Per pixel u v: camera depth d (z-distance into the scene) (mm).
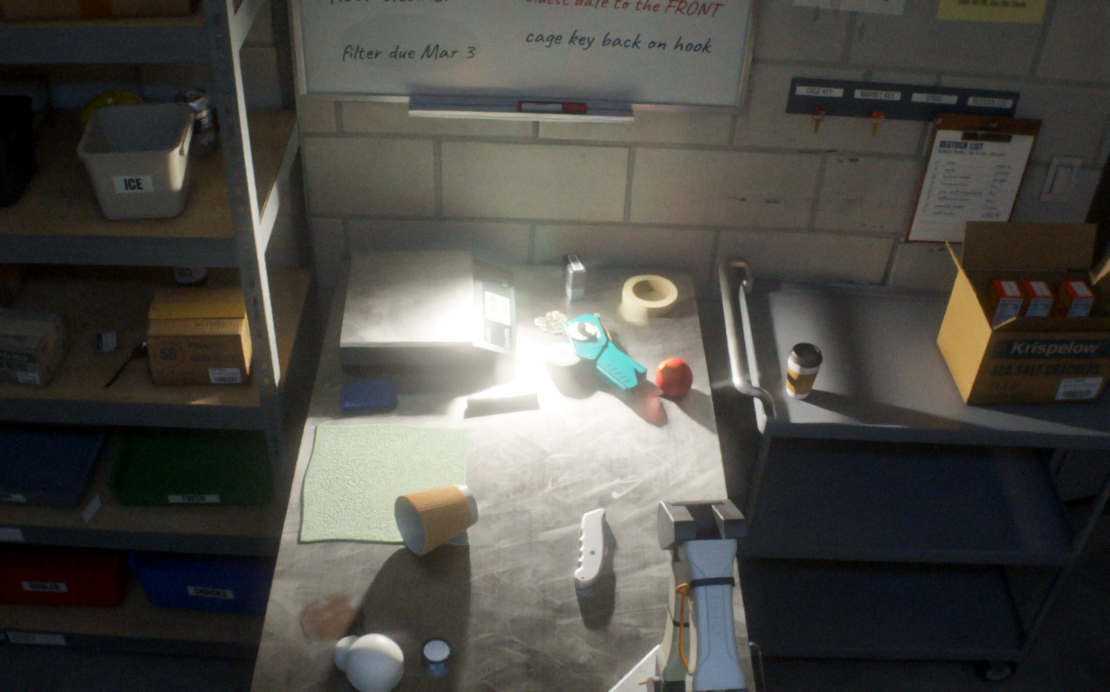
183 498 2483
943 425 2260
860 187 2455
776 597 2819
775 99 2322
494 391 2242
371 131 2367
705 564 1393
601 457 2118
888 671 2835
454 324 2272
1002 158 2370
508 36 2219
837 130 2366
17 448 2606
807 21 2212
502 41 2226
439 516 1884
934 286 2624
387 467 2075
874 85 2292
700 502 1487
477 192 2462
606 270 2556
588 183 2448
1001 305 2241
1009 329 2183
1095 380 2285
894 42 2238
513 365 2302
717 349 2742
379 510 1996
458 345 2238
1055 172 2418
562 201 2477
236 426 2242
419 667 1755
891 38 2232
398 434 2139
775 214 2498
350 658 1679
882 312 2532
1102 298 2303
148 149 2062
